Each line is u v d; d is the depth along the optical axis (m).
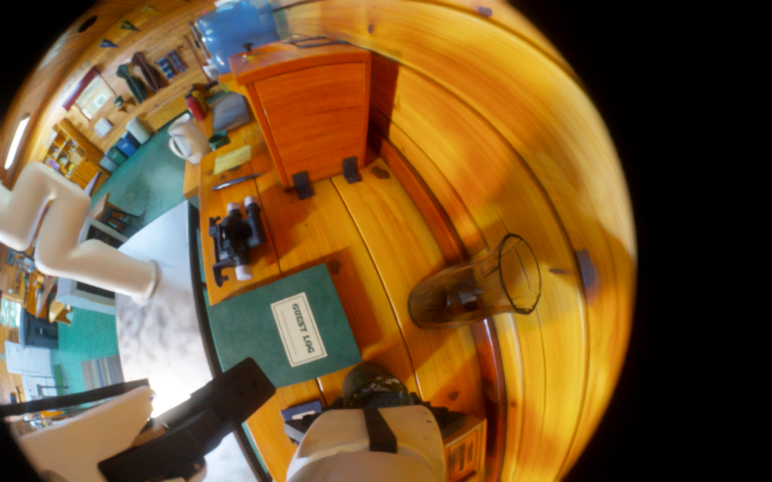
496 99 0.075
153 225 0.455
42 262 0.114
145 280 0.372
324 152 0.304
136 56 0.947
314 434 0.099
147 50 0.999
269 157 0.422
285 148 0.274
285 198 0.376
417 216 0.323
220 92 2.502
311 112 0.222
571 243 0.053
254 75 0.144
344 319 0.276
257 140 0.453
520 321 0.143
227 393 0.089
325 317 0.281
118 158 2.342
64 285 0.535
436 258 0.296
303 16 0.233
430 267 0.293
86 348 1.404
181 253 0.403
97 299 0.684
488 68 0.054
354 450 0.061
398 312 0.284
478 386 0.211
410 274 0.297
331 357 0.263
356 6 0.109
